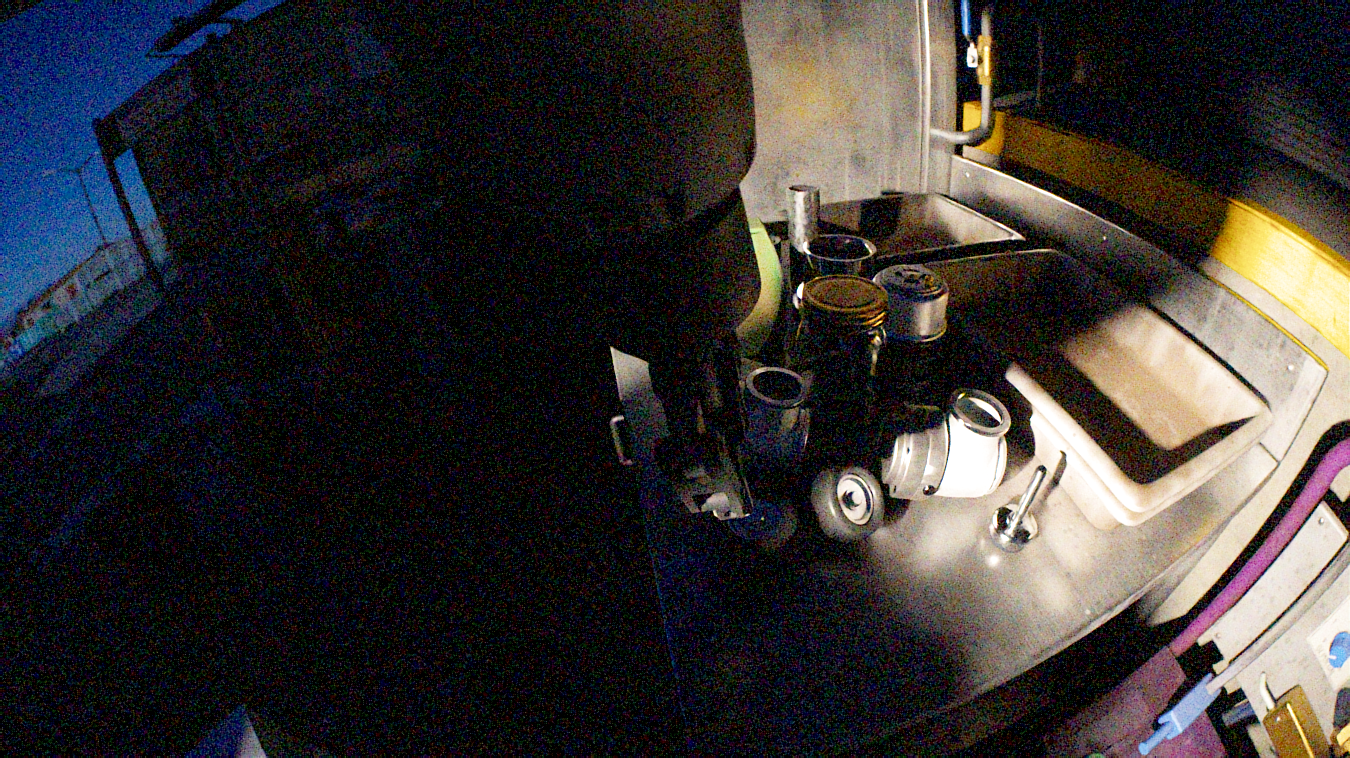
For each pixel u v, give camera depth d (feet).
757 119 2.451
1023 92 3.869
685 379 0.660
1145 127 2.471
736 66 0.418
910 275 1.416
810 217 1.946
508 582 4.601
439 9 0.294
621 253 0.560
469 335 7.051
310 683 3.772
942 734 2.107
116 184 3.645
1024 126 2.105
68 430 10.511
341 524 5.268
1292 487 0.855
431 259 6.163
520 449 6.173
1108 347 1.469
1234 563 1.158
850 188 2.741
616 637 3.996
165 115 3.472
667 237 0.543
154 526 4.391
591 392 6.902
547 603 4.360
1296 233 0.720
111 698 3.277
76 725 2.799
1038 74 2.116
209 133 7.957
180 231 9.115
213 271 4.319
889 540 1.157
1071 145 1.822
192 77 3.355
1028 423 1.237
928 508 1.205
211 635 4.204
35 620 4.072
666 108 0.393
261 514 5.643
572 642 4.008
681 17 0.345
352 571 4.903
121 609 4.461
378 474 6.090
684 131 0.414
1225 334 1.080
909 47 2.240
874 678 0.891
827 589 1.089
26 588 4.672
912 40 2.214
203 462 7.170
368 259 10.780
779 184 2.685
